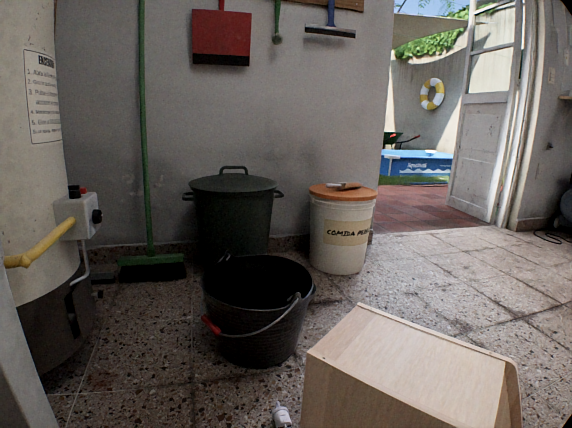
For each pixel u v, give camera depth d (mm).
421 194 3157
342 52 1429
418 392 420
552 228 2083
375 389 429
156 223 1457
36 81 568
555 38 1700
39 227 612
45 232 628
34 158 585
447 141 5153
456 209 2605
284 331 807
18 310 585
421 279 1379
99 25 1162
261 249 1270
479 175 2310
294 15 1330
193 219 1494
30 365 387
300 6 1324
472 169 2387
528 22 1733
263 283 1071
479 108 2279
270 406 730
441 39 4995
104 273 1253
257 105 1410
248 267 1062
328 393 491
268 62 1366
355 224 1330
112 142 1309
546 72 1752
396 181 3718
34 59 553
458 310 1136
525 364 836
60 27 1126
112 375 795
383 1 1399
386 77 1515
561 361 824
